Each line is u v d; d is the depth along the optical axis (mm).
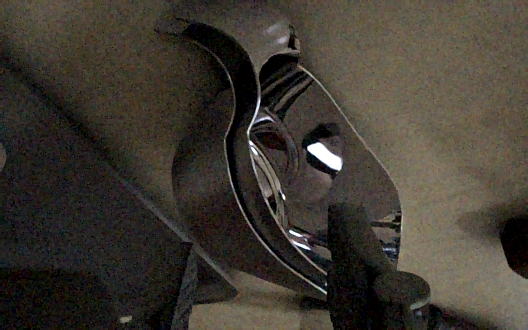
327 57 286
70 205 402
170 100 317
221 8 239
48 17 275
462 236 416
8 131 340
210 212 273
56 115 315
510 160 344
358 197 332
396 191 322
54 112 315
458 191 372
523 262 377
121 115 329
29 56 296
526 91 298
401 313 135
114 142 349
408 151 342
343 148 322
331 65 290
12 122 333
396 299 137
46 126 334
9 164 367
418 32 271
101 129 340
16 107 322
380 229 329
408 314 132
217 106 259
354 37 275
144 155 358
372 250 160
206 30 243
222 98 257
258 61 232
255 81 240
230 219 264
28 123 333
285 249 257
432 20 265
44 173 373
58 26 279
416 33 271
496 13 260
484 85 296
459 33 270
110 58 294
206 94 312
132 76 304
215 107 261
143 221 415
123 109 325
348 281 155
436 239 421
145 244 442
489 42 273
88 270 483
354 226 172
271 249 265
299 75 288
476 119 317
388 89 302
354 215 179
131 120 332
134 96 316
